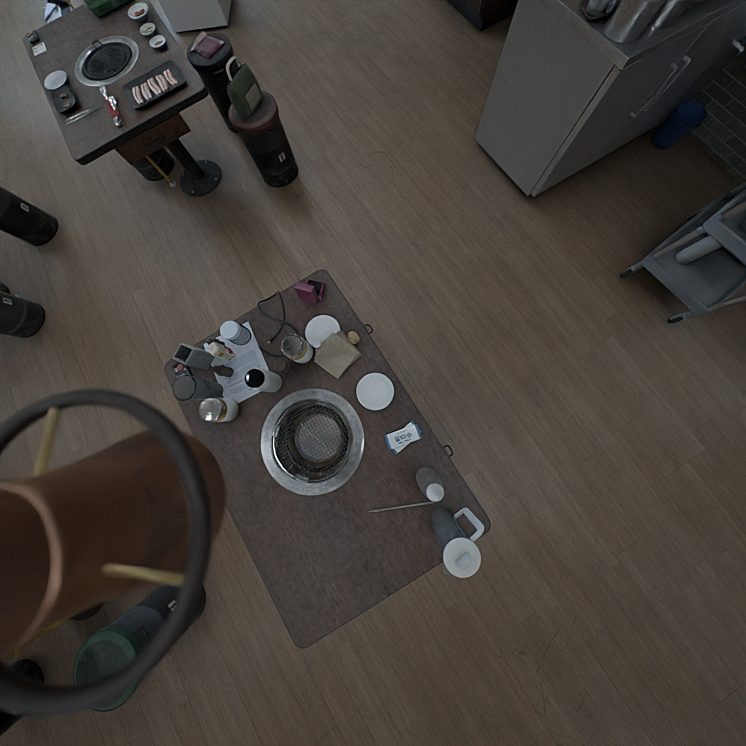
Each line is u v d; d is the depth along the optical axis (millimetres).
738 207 1055
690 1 937
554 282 1678
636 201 1747
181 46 2271
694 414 1489
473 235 1767
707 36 1145
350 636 1394
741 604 1311
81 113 1214
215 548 1513
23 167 2130
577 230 1732
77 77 1265
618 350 1579
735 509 1390
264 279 1798
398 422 878
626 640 1316
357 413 890
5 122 2241
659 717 1249
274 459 880
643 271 1657
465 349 1635
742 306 1581
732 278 1411
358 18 2202
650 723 1247
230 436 901
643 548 1386
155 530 211
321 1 2269
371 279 1752
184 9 2154
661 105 1519
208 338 891
